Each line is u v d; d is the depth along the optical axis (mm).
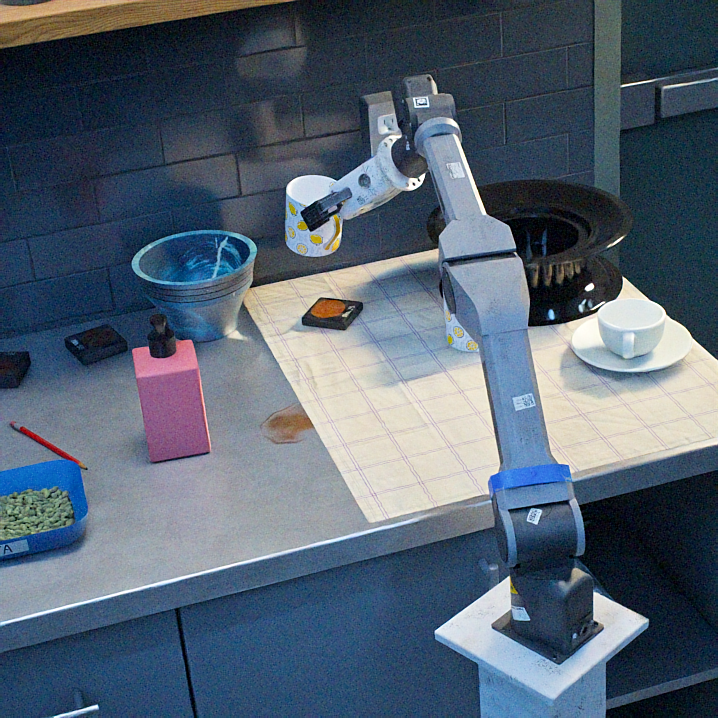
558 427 1868
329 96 2186
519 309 1568
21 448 1928
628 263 2730
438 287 2233
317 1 2116
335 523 1728
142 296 2240
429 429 1886
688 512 2136
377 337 2112
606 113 2338
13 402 2034
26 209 2124
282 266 2288
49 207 2133
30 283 2177
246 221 2236
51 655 1677
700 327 2847
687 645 2110
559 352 2033
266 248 2266
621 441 1829
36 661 1675
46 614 1627
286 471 1831
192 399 1838
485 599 1646
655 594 2214
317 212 1976
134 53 2070
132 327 2201
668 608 2184
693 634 2129
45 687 1695
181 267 2203
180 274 2202
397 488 1779
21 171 2097
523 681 1526
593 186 2392
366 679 1836
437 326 2126
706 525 2087
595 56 2287
